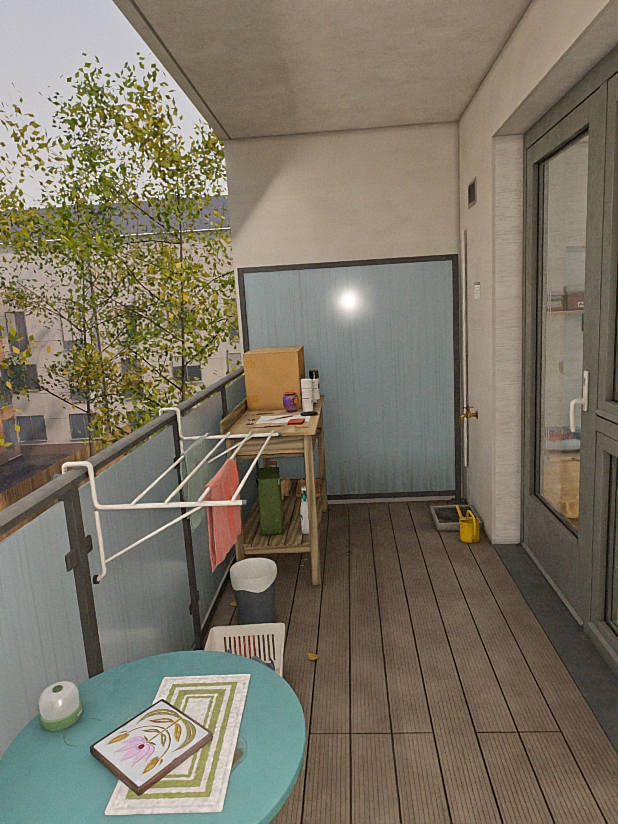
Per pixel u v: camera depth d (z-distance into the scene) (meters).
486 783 1.769
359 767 1.858
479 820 1.646
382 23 2.440
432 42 2.650
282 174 3.991
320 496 3.751
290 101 3.302
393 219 4.004
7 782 0.999
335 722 2.063
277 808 0.930
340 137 3.925
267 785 0.960
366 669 2.350
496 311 3.207
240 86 3.036
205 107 3.317
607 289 2.143
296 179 3.992
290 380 3.533
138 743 1.048
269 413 3.441
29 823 0.915
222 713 1.131
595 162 2.195
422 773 1.820
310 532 3.025
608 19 1.792
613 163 2.052
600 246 2.176
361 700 2.169
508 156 3.055
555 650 2.409
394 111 3.584
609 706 2.063
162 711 1.128
